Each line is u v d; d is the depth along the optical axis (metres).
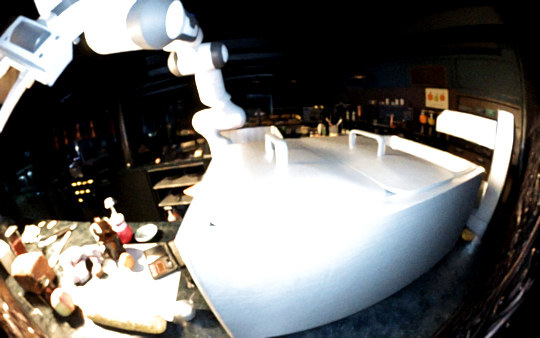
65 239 0.462
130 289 0.337
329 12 1.886
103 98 2.169
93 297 0.268
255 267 0.117
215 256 0.109
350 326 0.233
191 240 0.112
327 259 0.123
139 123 8.448
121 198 1.668
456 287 0.173
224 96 0.682
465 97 1.327
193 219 0.137
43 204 1.512
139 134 4.083
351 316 0.255
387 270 0.154
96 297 0.272
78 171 1.639
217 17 2.080
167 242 0.542
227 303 0.135
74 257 0.337
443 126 0.445
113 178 1.572
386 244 0.131
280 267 0.120
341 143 0.333
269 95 8.909
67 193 1.536
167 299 0.330
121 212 1.732
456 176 0.145
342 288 0.148
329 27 2.471
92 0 0.059
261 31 2.837
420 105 2.645
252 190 0.165
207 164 1.644
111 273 0.374
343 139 0.374
